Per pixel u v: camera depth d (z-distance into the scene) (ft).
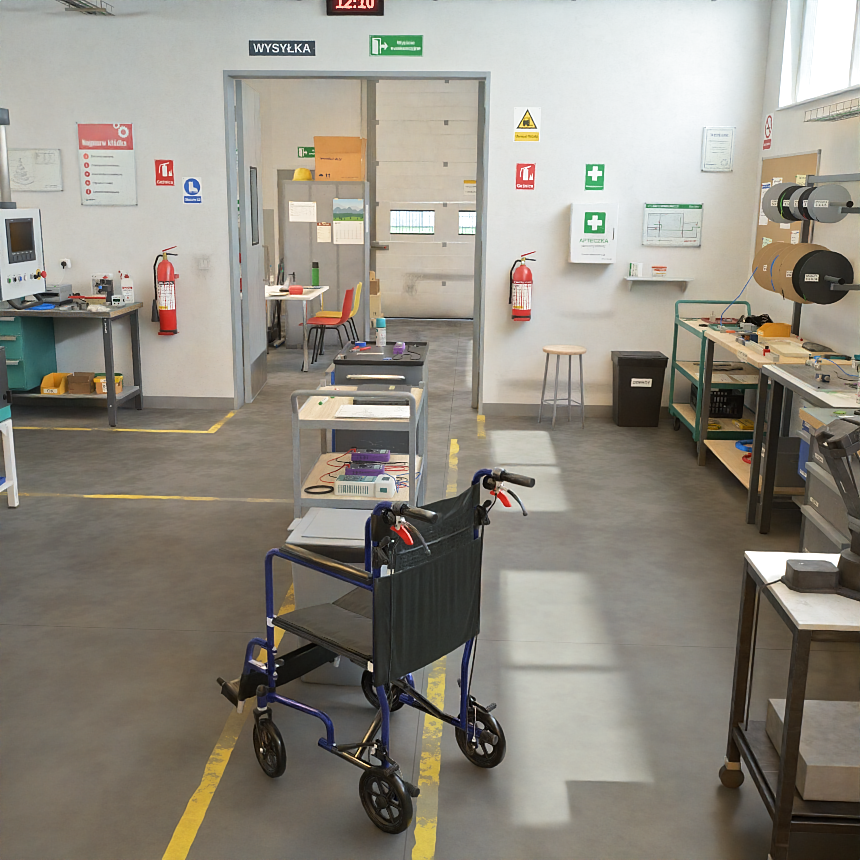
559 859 8.353
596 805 9.102
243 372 26.146
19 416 24.634
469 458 21.151
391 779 8.484
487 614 13.245
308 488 12.973
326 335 35.755
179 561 15.031
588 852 8.446
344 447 15.483
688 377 21.835
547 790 9.324
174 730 10.294
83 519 16.915
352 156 34.387
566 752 9.967
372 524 8.113
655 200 23.964
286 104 43.434
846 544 11.463
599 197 24.013
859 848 8.538
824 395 13.654
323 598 10.998
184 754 9.855
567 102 23.545
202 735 10.205
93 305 23.274
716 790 9.354
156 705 10.793
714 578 14.596
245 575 14.508
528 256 24.423
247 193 25.505
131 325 24.989
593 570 14.856
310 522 11.461
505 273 24.547
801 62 21.695
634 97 23.444
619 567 14.989
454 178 43.502
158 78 23.886
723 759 9.874
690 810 9.043
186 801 9.092
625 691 11.216
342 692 11.121
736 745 9.261
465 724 9.570
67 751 9.884
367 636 8.868
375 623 8.272
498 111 23.671
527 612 13.324
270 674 9.398
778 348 17.868
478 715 9.551
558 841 8.586
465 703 9.512
